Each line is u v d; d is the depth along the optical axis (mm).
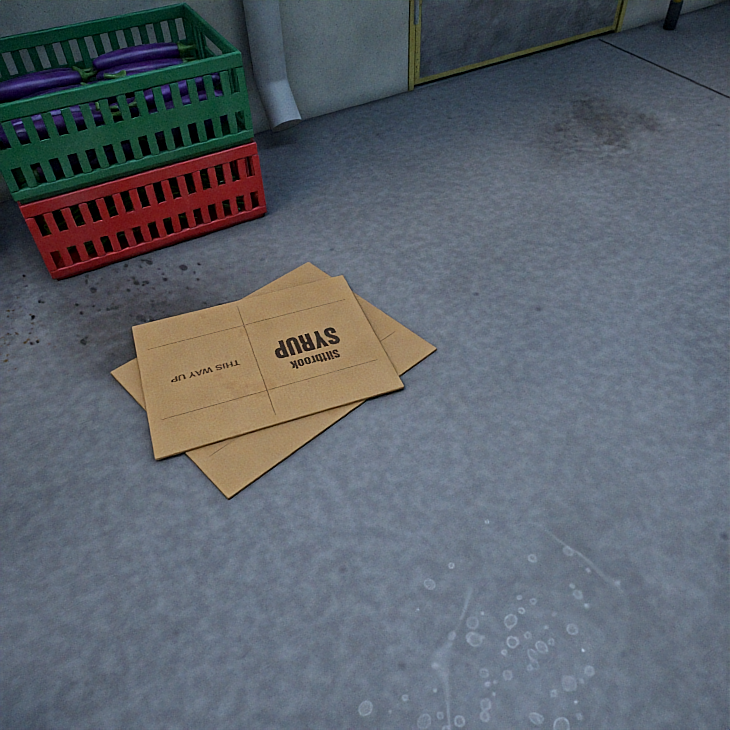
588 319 1386
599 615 954
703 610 955
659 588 979
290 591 991
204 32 1536
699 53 2296
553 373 1282
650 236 1579
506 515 1070
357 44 1983
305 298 1436
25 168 1334
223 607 977
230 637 947
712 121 1960
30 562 1038
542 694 883
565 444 1164
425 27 2059
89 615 976
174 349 1338
